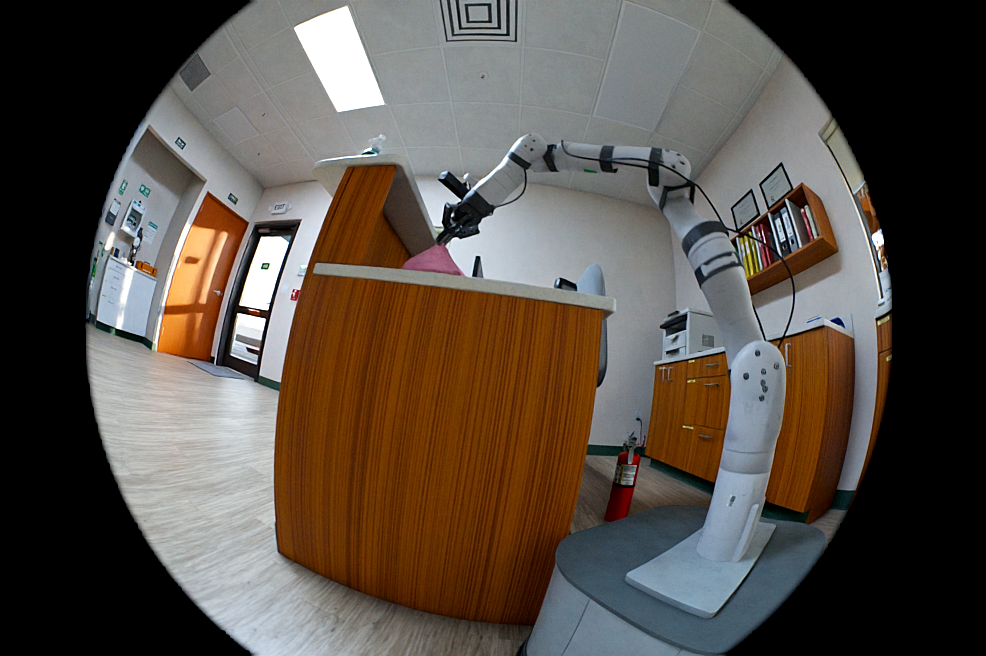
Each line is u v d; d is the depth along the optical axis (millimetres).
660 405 2025
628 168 2488
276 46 1110
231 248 3024
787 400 782
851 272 575
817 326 639
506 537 451
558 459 479
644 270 2834
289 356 537
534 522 455
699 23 697
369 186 617
